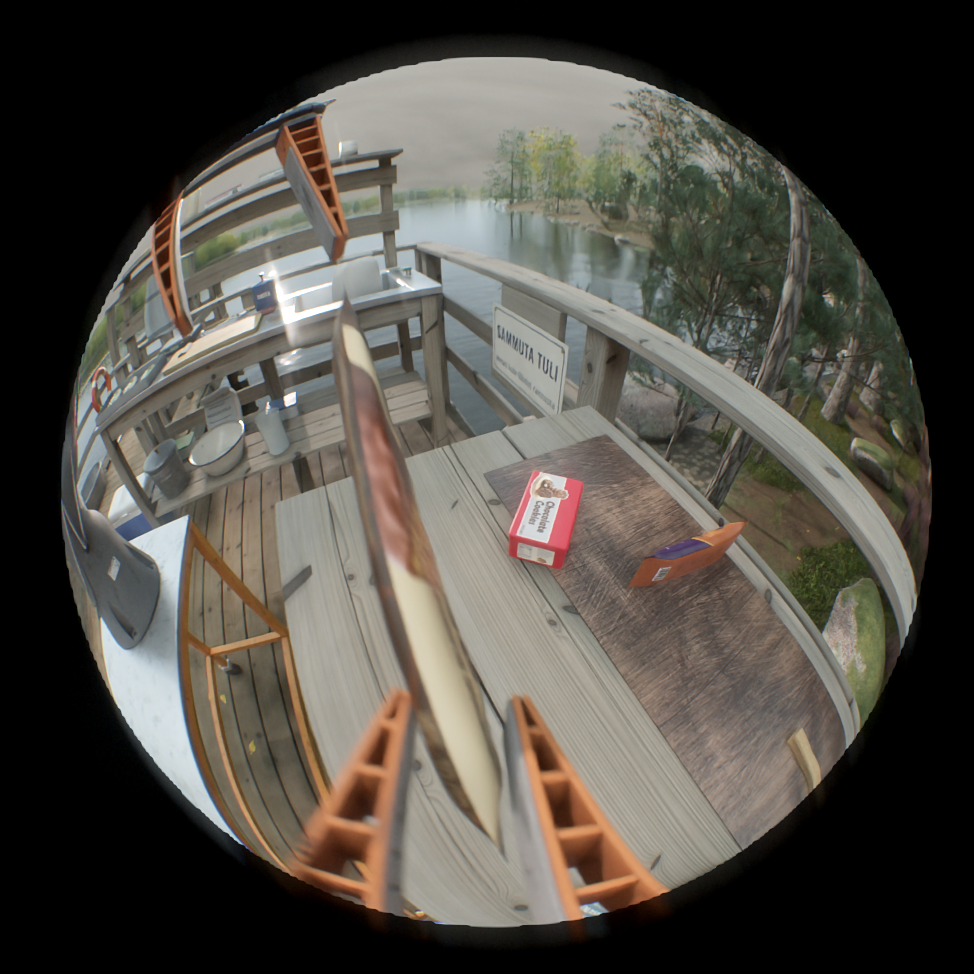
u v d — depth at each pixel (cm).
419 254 163.7
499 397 154.0
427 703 6.7
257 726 89.5
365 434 9.3
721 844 17.8
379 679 37.7
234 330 102.5
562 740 33.1
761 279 170.1
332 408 167.9
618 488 59.2
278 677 105.6
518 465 62.9
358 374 10.3
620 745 32.1
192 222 75.7
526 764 5.7
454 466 63.1
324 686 36.4
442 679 7.0
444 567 49.0
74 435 22.2
